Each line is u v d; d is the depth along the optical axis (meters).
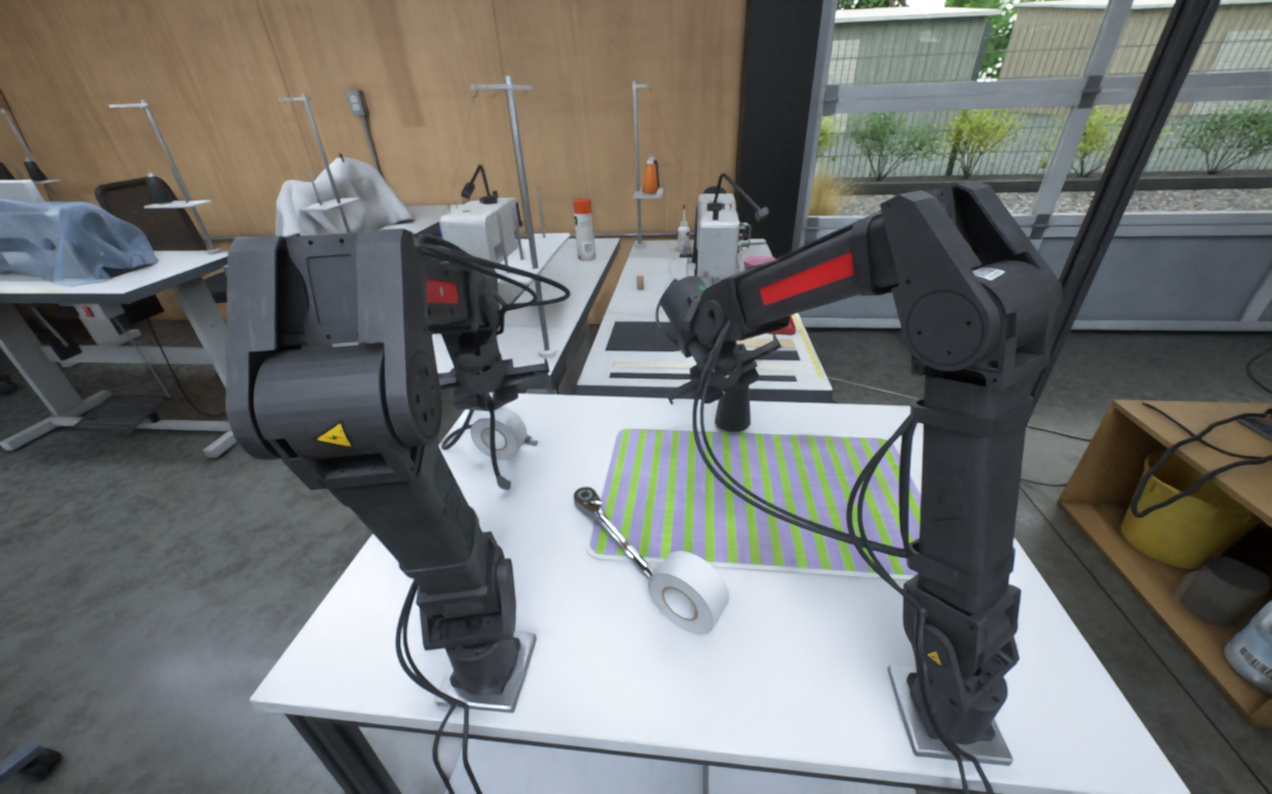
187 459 2.158
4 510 1.918
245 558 1.675
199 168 2.989
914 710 0.461
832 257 0.393
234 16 2.563
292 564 1.647
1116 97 2.339
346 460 0.286
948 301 0.309
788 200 2.537
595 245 2.038
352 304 0.276
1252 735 1.136
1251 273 2.697
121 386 2.749
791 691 0.490
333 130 2.805
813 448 0.811
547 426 0.894
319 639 0.554
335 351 0.258
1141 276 2.758
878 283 0.366
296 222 2.023
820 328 3.075
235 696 1.285
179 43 2.652
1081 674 0.495
